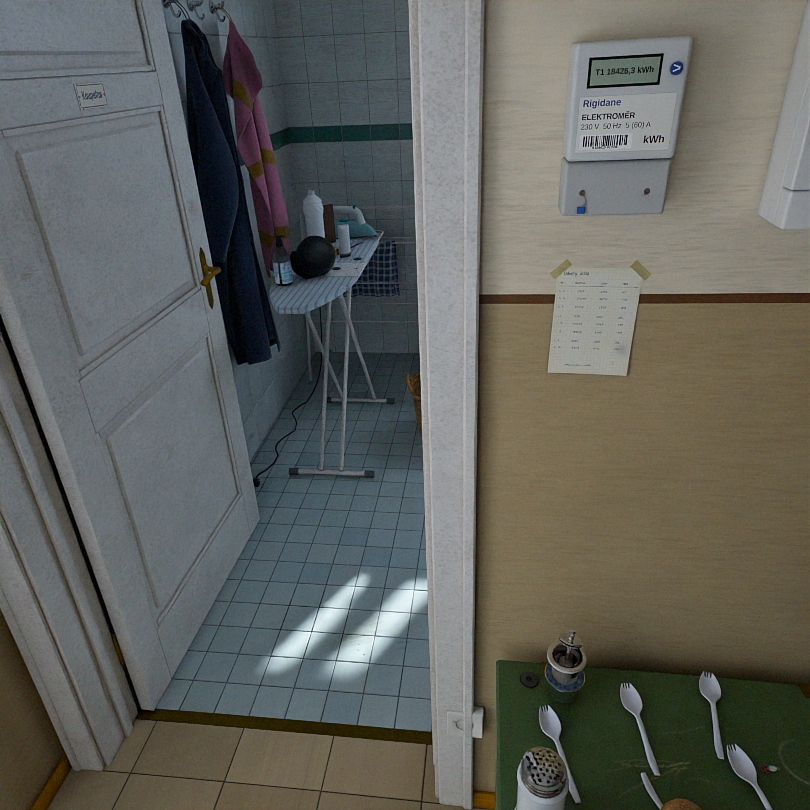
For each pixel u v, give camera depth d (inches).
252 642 80.36
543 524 45.94
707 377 39.08
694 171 33.80
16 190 49.55
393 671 75.65
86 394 58.41
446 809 61.92
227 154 89.50
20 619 56.95
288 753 67.50
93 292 59.16
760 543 44.29
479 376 41.01
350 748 67.64
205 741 69.15
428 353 39.86
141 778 66.04
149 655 70.78
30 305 51.30
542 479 44.12
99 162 59.45
